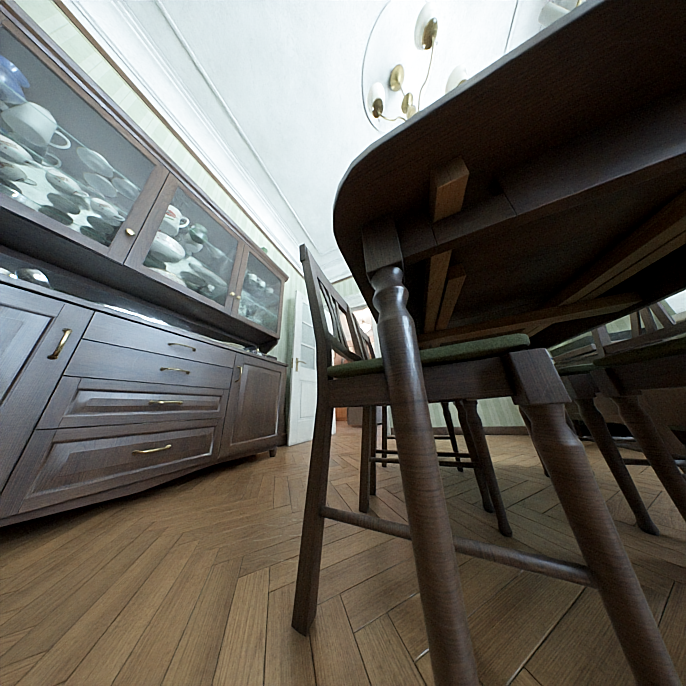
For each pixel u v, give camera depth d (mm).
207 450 978
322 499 341
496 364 270
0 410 509
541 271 476
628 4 155
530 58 177
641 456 965
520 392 239
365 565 395
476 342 275
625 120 213
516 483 740
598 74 188
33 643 288
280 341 2346
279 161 1961
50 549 506
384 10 1241
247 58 1385
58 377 601
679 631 258
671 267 438
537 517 521
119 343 742
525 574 354
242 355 1285
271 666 246
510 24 1316
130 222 929
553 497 621
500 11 1270
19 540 555
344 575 375
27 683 243
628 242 380
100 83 1141
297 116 1670
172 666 252
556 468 207
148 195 1023
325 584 358
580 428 1516
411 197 289
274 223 2530
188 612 321
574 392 555
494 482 492
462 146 235
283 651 261
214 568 411
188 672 245
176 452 852
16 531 605
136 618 316
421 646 258
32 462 537
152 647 274
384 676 231
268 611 315
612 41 171
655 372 375
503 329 646
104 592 369
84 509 733
